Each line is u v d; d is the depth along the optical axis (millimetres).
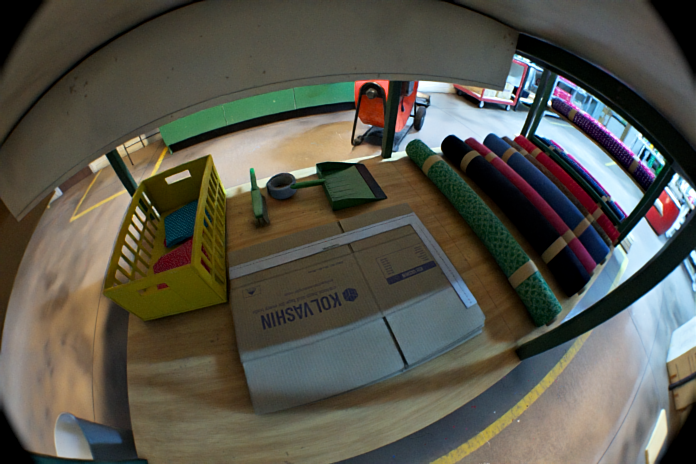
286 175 875
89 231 1043
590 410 431
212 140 1672
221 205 782
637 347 512
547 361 634
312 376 447
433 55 275
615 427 301
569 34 107
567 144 2118
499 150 1023
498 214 824
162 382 421
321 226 712
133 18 88
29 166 107
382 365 464
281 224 773
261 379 435
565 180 907
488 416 548
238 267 613
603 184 1582
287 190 830
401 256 645
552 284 616
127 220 536
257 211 729
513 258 588
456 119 1981
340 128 1704
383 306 554
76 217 1148
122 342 646
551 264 618
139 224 1079
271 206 828
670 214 818
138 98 179
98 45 93
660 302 618
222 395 432
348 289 583
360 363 468
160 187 710
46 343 472
